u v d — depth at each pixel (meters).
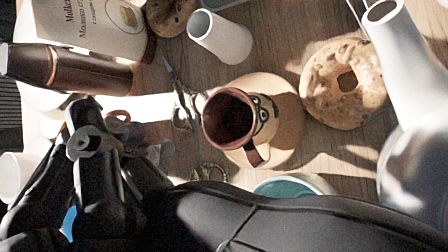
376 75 0.236
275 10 0.315
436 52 0.240
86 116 0.104
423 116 0.143
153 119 0.404
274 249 0.065
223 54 0.313
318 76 0.263
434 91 0.141
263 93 0.288
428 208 0.111
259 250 0.066
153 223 0.085
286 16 0.308
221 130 0.275
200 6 0.367
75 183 0.091
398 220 0.063
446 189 0.107
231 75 0.341
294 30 0.303
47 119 0.544
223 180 0.343
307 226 0.065
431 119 0.131
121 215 0.084
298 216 0.067
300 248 0.062
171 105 0.388
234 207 0.075
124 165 0.120
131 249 0.082
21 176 0.453
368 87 0.241
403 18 0.114
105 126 0.105
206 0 0.349
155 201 0.088
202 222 0.075
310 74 0.264
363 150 0.267
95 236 0.079
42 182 0.094
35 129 0.565
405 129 0.159
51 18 0.292
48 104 0.498
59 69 0.322
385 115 0.258
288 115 0.298
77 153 0.094
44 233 0.081
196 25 0.295
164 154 0.153
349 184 0.272
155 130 0.401
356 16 0.262
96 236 0.079
